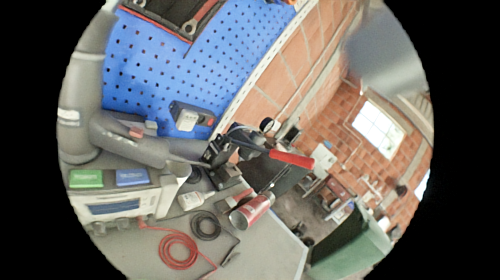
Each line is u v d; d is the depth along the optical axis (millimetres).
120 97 231
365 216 721
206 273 139
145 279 68
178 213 235
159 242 149
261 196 396
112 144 102
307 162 260
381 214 1634
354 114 2559
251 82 538
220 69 408
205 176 406
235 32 338
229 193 404
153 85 287
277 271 202
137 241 120
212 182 396
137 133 124
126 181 106
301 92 1161
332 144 2851
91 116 73
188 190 314
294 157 280
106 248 64
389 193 1639
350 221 902
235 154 1058
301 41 633
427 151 993
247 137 396
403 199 1295
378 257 362
